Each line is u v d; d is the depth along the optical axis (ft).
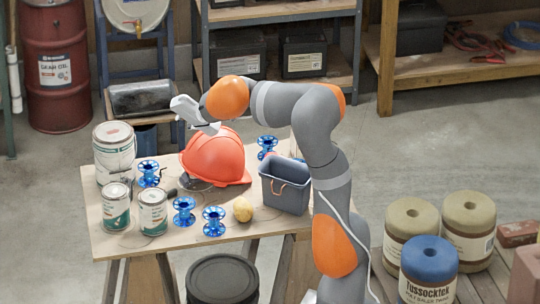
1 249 17.557
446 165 19.551
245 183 14.534
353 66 20.717
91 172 14.695
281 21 19.997
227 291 14.841
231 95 12.634
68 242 17.712
